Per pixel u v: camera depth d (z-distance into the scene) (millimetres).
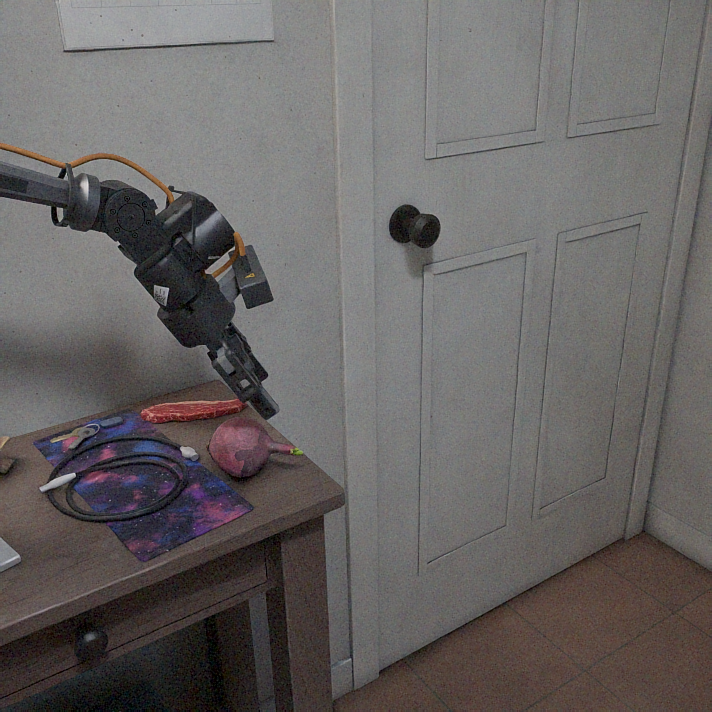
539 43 1295
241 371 817
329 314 1255
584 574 1916
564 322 1587
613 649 1694
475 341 1458
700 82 1553
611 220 1559
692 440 1878
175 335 836
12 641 756
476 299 1421
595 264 1579
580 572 1923
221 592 885
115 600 807
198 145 1036
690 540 1943
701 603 1816
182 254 808
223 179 1073
